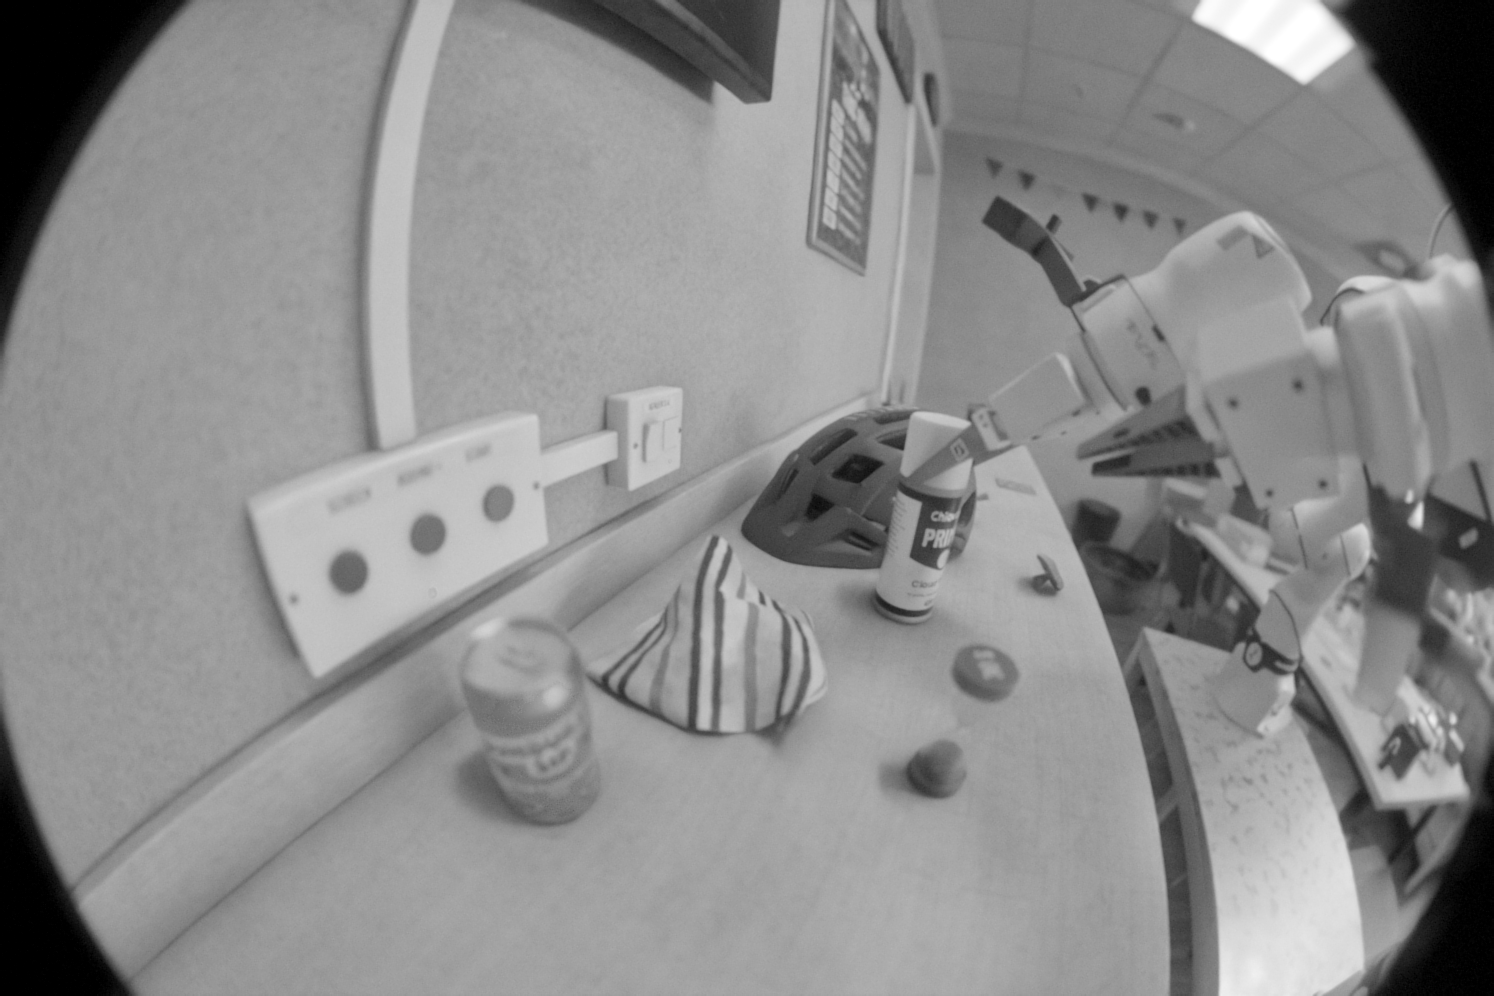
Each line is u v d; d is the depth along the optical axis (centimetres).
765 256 61.6
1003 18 97.7
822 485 55.6
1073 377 26.4
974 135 215.2
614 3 18.8
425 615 28.5
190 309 9.1
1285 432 12.3
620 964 16.7
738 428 68.7
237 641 15.1
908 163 131.7
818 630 44.6
